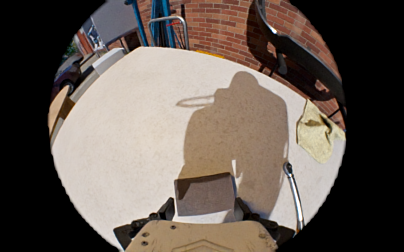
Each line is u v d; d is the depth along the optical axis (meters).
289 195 0.134
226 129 0.221
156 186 0.165
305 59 0.415
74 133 0.219
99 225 0.091
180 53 0.409
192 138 0.213
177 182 0.148
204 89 0.282
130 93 0.290
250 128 0.220
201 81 0.300
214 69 0.333
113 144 0.205
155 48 0.473
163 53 0.423
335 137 0.127
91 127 0.231
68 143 0.196
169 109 0.251
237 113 0.241
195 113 0.243
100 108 0.268
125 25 1.069
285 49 0.506
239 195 0.153
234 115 0.238
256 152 0.192
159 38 1.423
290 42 0.402
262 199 0.142
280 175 0.161
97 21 0.586
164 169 0.182
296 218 0.097
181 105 0.256
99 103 0.282
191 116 0.240
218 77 0.309
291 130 0.211
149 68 0.358
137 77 0.333
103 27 0.751
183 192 0.140
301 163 0.165
